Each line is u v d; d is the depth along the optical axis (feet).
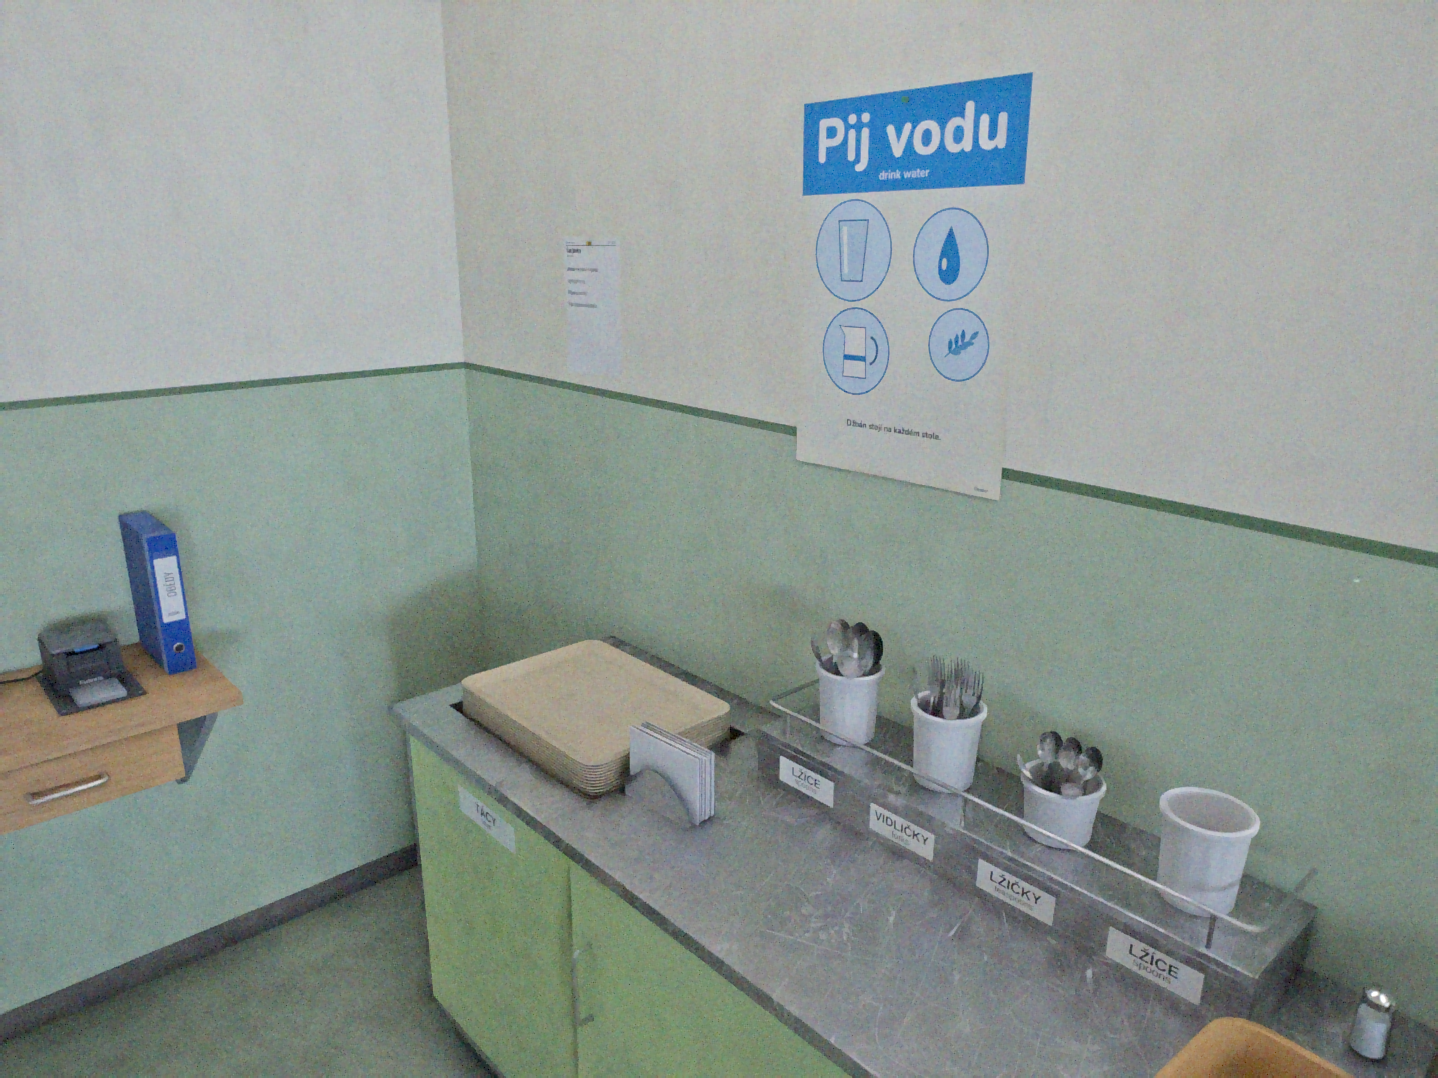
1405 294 3.623
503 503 8.720
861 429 5.599
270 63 7.209
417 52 7.886
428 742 6.282
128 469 7.183
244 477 7.730
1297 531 4.044
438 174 8.219
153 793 7.805
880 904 4.733
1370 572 3.879
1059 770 4.846
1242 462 4.148
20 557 6.861
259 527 7.891
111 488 7.138
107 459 7.080
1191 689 4.496
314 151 7.541
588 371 7.402
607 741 5.972
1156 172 4.176
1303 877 4.293
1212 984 3.979
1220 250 4.052
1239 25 3.846
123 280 6.902
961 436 5.123
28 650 7.018
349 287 7.941
